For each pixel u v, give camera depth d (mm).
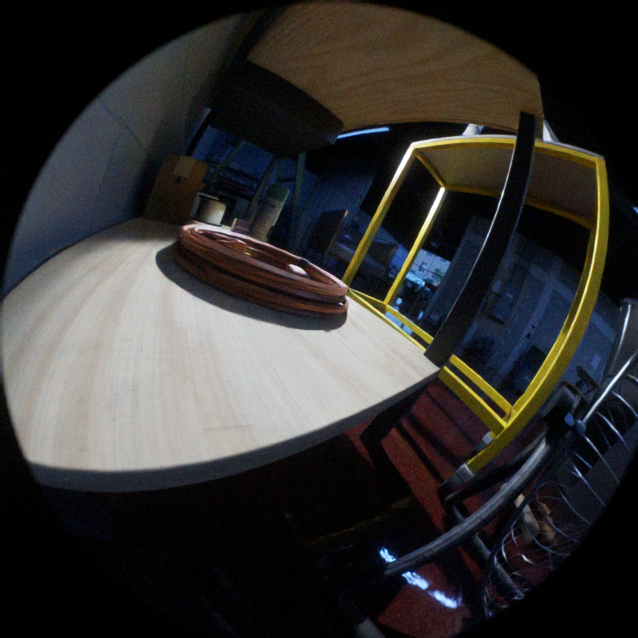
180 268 170
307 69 228
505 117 137
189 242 166
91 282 71
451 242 6664
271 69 226
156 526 84
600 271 97
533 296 2648
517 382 2492
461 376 1272
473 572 95
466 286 257
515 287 2867
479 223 3436
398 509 239
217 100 347
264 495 198
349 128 536
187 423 56
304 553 138
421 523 215
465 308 259
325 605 69
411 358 256
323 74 247
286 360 126
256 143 701
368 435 365
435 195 5355
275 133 565
